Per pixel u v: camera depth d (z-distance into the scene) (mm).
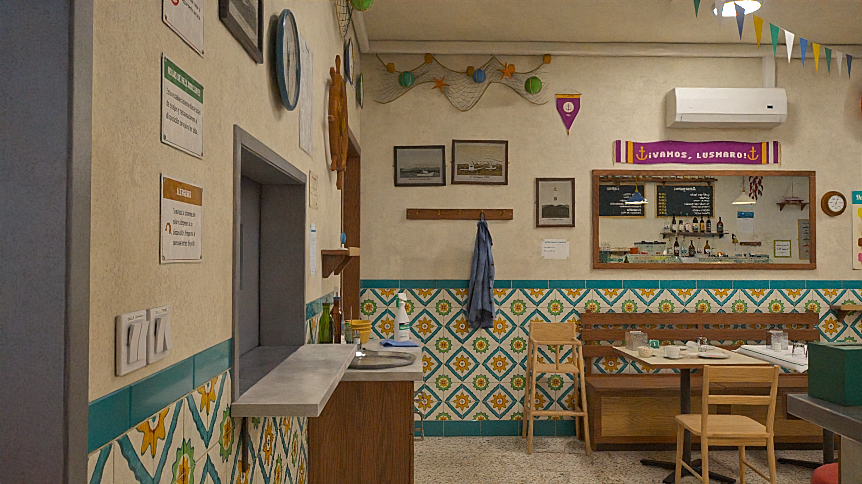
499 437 4920
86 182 830
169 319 1094
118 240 938
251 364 2033
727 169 5031
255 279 2404
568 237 4992
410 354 2923
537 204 4974
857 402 1279
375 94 4977
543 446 4692
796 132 5050
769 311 5018
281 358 2150
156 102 1074
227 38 1477
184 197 1196
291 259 2459
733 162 5026
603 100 5019
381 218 4960
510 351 4964
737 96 4845
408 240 4962
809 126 5053
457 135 4986
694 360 3887
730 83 5045
